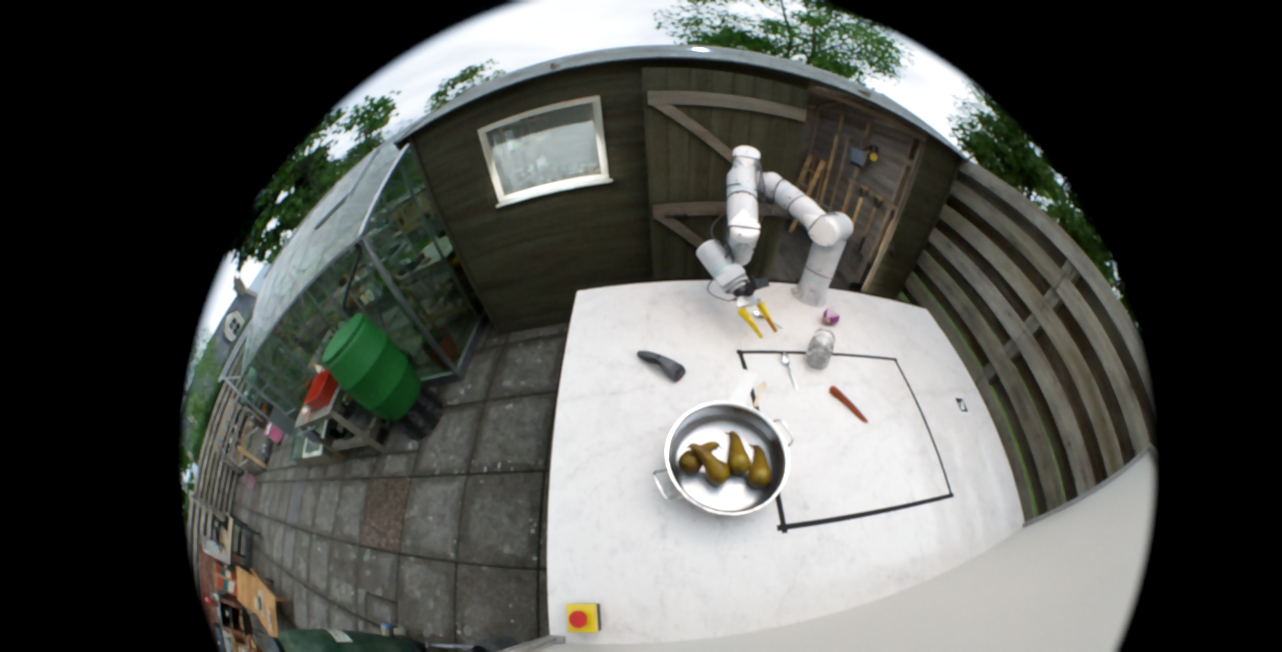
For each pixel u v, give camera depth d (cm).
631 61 48.3
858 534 71.3
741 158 66.0
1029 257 47.9
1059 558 16.7
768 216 145.0
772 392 89.9
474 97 44.1
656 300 109.0
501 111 62.6
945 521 70.8
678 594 67.2
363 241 74.8
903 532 70.6
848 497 75.7
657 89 61.7
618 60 44.8
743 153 65.3
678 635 63.1
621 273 193.8
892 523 71.9
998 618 17.1
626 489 78.0
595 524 74.3
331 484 174.1
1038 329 65.3
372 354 116.7
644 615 65.2
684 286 113.0
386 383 134.8
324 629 54.2
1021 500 94.0
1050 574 15.4
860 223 204.9
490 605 143.8
